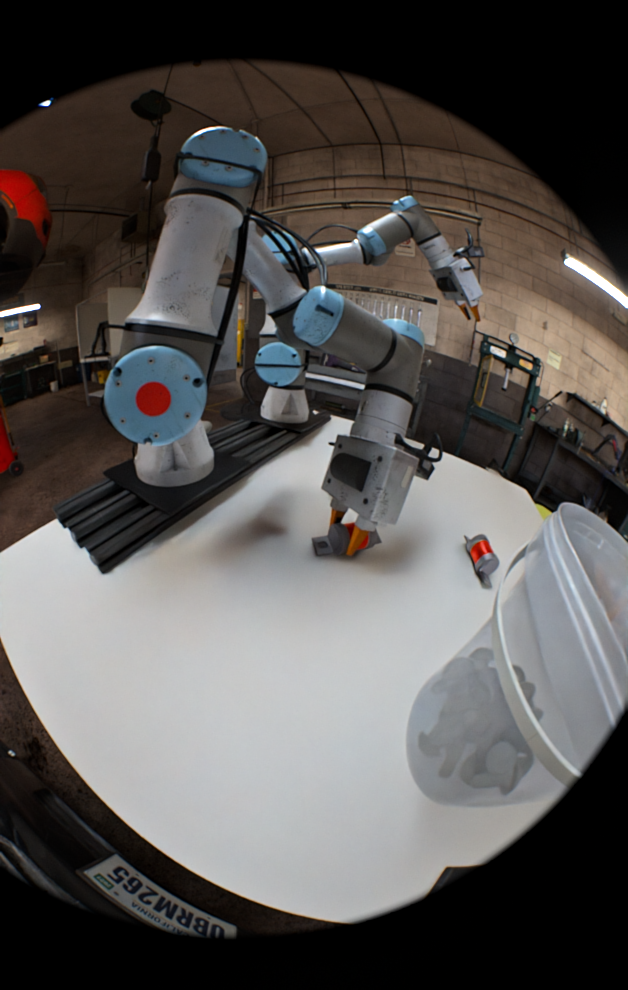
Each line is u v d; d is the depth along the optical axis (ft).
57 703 0.480
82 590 0.837
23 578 0.832
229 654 0.694
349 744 0.445
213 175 0.322
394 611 0.796
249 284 10.140
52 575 0.872
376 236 0.871
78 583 0.861
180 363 0.614
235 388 16.019
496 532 1.132
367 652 0.678
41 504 5.306
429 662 0.607
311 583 0.924
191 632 0.750
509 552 0.980
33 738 1.529
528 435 5.728
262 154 0.278
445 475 1.726
